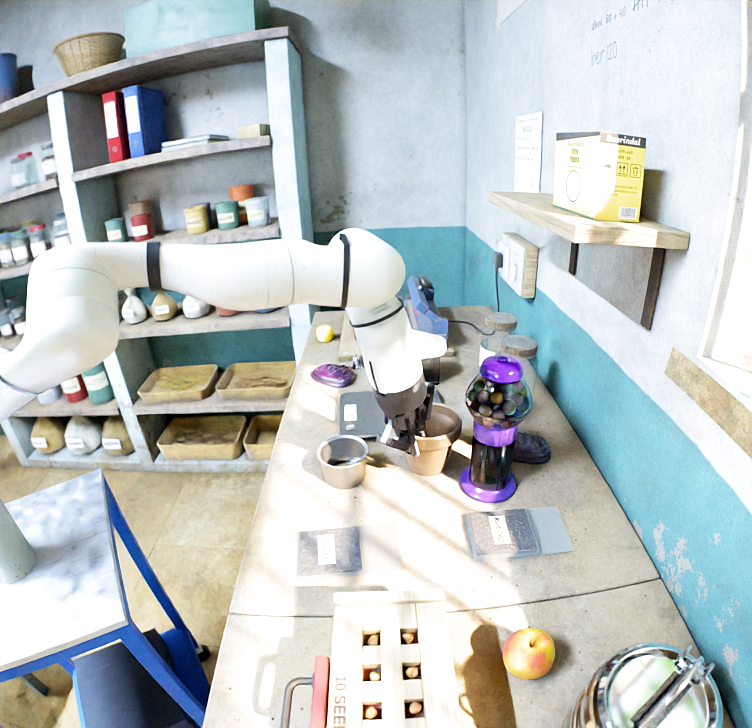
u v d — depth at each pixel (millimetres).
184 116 1562
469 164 1644
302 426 905
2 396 353
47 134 1525
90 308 328
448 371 1091
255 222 1564
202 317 1745
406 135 1643
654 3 400
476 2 1207
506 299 1308
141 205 1625
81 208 1446
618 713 281
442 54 1481
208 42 1172
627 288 622
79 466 2052
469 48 1402
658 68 439
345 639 407
